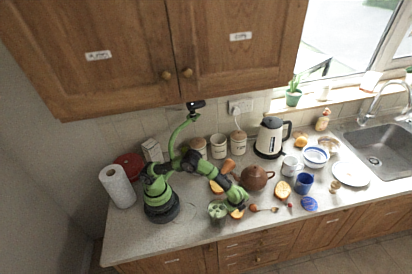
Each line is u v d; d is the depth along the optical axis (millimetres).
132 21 634
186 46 709
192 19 661
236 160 1306
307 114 1458
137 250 942
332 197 1076
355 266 1641
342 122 1513
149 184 893
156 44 685
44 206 1387
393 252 1700
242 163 1285
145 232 1002
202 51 735
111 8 600
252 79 841
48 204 1428
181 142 1386
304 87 1481
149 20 638
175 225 1019
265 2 672
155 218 1001
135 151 1355
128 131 1246
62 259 1467
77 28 614
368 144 1560
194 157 714
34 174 1316
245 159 1308
